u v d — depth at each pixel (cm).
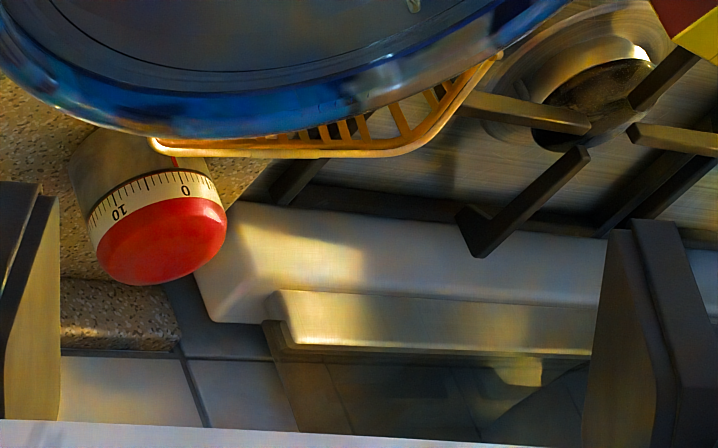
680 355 18.1
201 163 83.3
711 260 121.6
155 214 80.2
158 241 80.9
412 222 103.2
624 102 96.1
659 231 20.6
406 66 50.5
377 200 99.2
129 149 81.7
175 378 94.7
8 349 17.9
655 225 20.8
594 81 93.4
